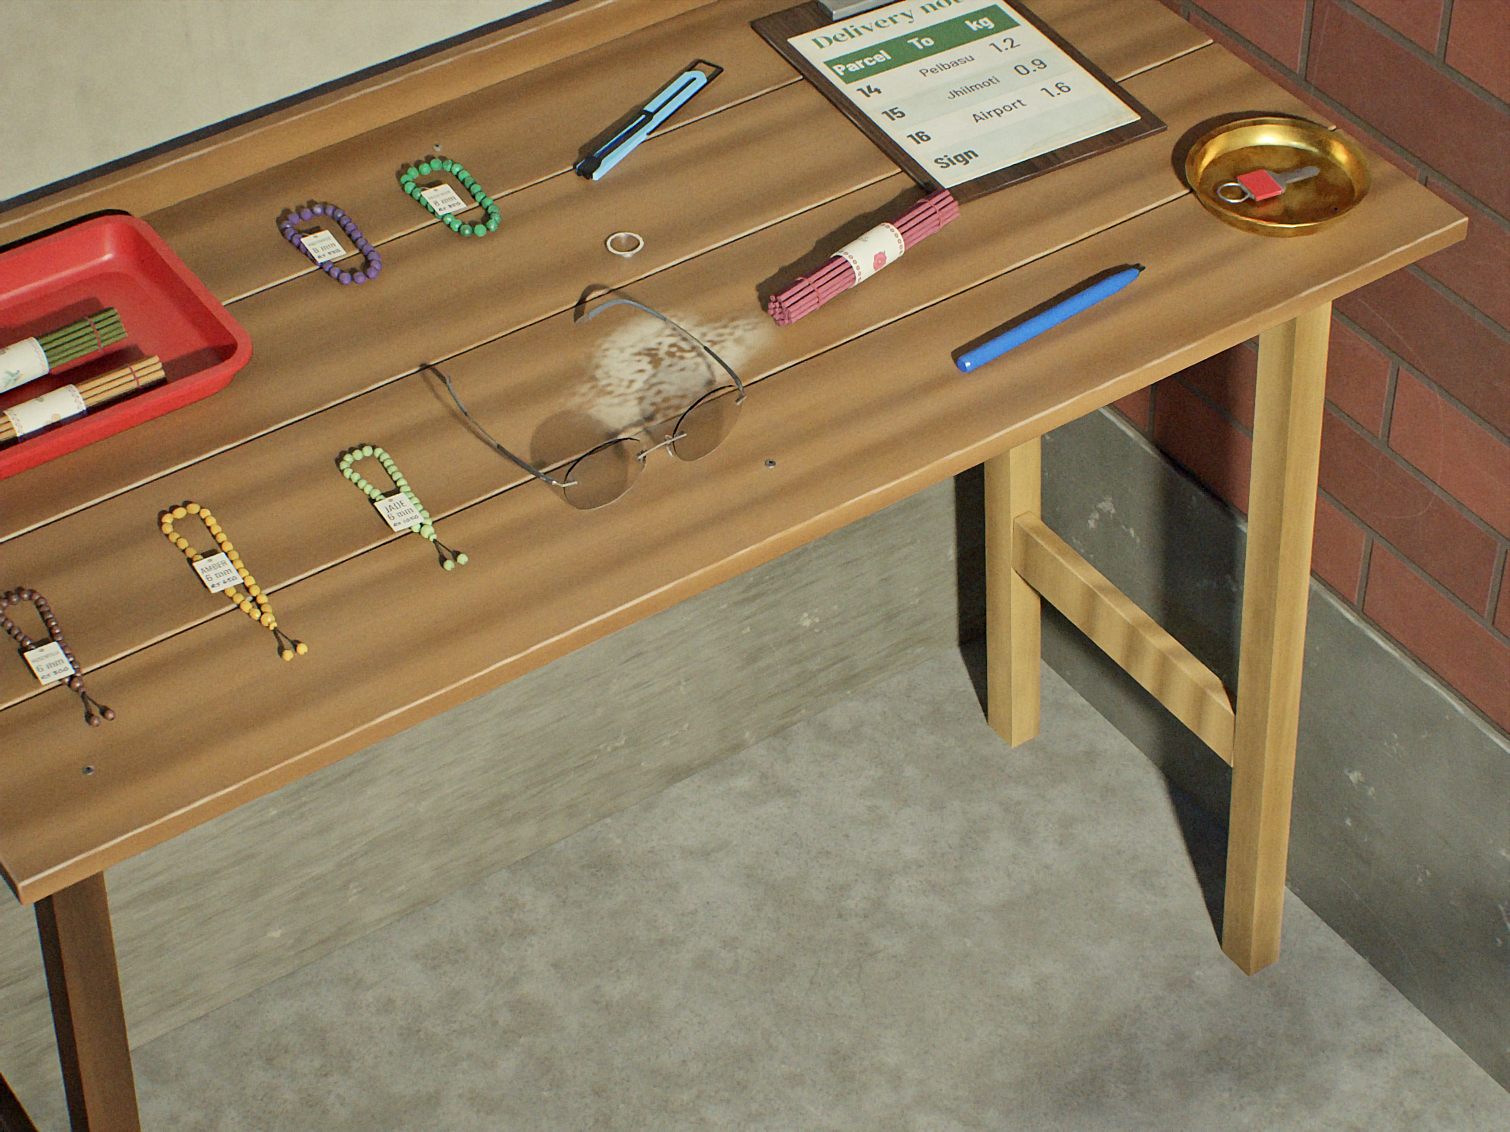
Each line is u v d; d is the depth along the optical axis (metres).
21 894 1.521
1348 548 2.237
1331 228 1.887
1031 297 1.842
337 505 1.716
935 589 2.611
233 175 1.932
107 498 1.725
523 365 1.802
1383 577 2.215
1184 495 2.375
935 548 2.581
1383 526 2.192
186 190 1.918
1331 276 1.852
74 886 1.639
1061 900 2.463
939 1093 2.326
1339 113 2.058
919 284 1.852
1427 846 2.283
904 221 1.864
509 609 1.653
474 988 2.406
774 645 2.532
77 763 1.576
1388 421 2.141
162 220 1.909
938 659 2.661
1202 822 2.521
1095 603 2.359
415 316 1.836
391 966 2.423
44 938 1.683
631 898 2.470
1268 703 2.203
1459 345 2.046
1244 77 2.005
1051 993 2.394
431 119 1.983
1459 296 2.027
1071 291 1.845
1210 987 2.396
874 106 1.978
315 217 1.909
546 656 1.641
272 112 1.976
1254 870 2.324
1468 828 2.231
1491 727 2.173
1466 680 2.180
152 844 1.553
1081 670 2.608
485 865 2.479
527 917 2.457
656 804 2.543
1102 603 2.350
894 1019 2.378
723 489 1.721
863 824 2.524
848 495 1.716
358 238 1.881
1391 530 2.186
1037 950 2.426
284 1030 2.378
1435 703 2.207
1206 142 1.931
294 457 1.746
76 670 1.615
